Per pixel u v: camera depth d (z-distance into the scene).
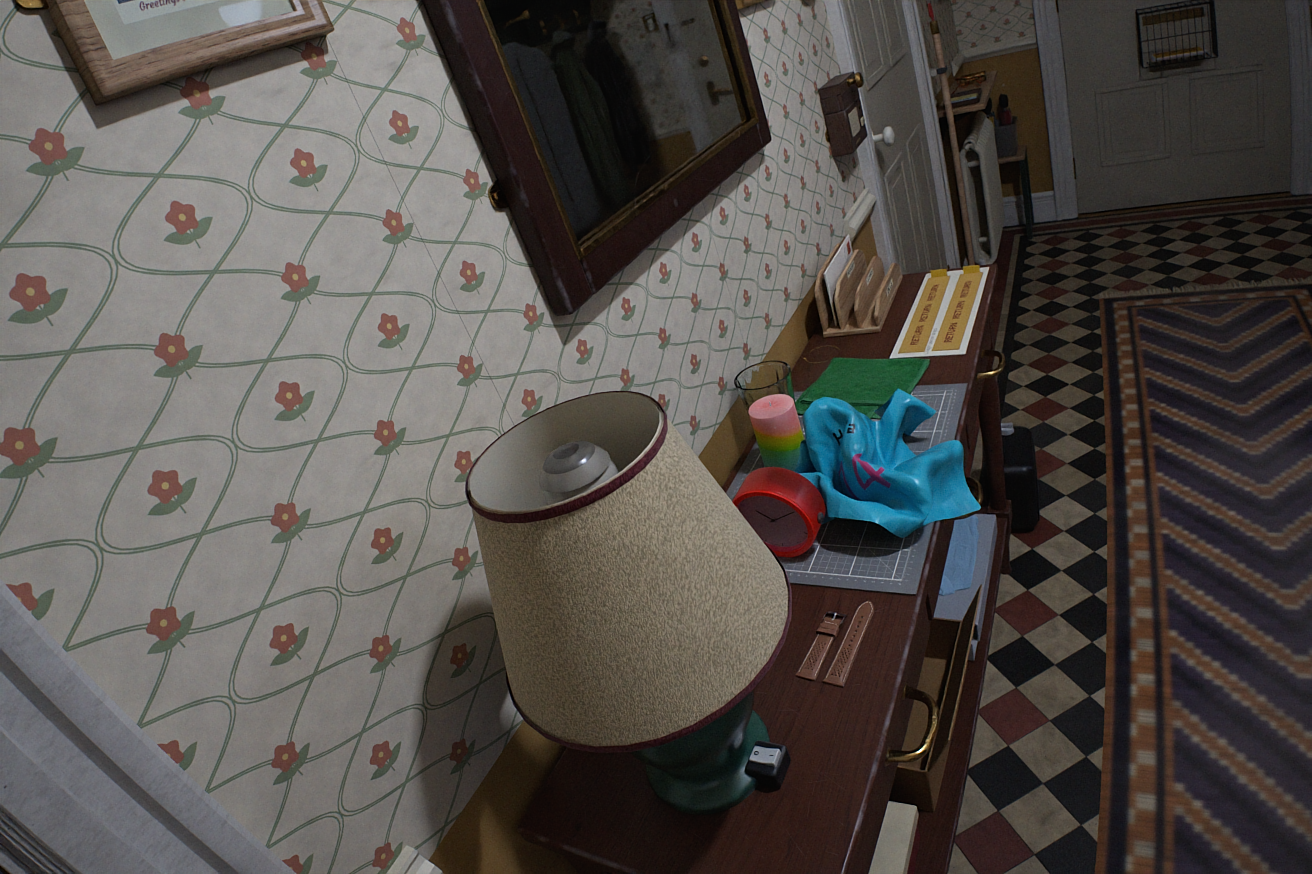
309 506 0.537
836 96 1.516
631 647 0.481
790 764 0.664
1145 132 3.150
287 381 0.524
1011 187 3.579
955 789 1.189
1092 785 1.287
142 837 0.407
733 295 1.157
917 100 2.431
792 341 1.373
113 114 0.416
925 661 1.426
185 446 0.460
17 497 0.374
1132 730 1.341
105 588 0.414
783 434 1.018
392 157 0.605
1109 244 3.139
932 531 0.861
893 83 2.142
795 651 0.776
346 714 0.558
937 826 1.146
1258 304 2.368
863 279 1.382
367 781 0.571
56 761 0.370
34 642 0.357
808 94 1.478
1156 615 1.535
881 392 1.140
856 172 1.751
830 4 1.593
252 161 0.499
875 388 1.156
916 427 1.010
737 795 0.642
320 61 0.543
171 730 0.443
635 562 0.471
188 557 0.460
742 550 0.533
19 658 0.351
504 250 0.719
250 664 0.493
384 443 0.596
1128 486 1.891
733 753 0.638
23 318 0.378
